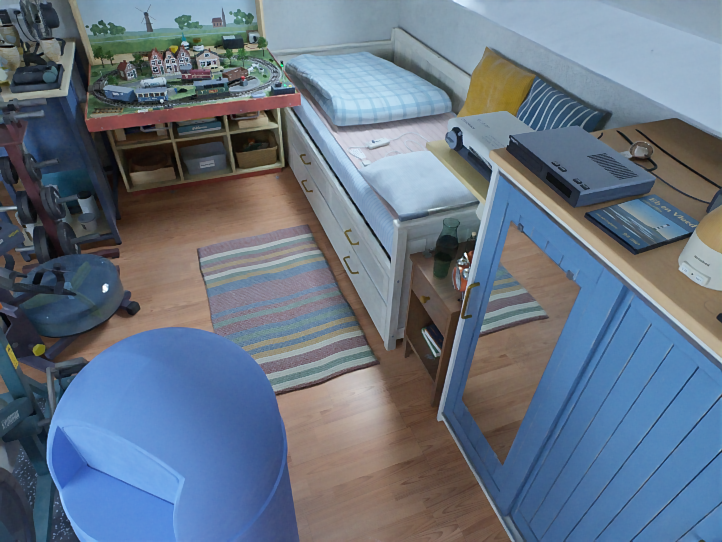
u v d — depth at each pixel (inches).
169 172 127.13
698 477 36.50
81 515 36.87
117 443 33.59
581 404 47.36
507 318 54.17
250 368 40.14
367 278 91.87
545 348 48.82
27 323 81.53
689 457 36.89
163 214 121.52
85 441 36.01
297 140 121.90
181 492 33.23
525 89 88.85
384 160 85.51
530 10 65.23
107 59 110.49
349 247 98.85
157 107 95.64
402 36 132.21
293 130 123.69
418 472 73.35
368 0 130.76
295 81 125.75
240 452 35.74
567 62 82.92
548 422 51.10
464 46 110.03
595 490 48.20
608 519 47.36
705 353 32.16
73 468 38.90
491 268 55.43
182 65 103.51
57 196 95.23
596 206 41.35
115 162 131.78
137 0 112.48
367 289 93.29
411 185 79.28
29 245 105.95
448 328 68.49
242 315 96.27
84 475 39.16
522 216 47.92
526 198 46.08
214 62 111.56
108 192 112.21
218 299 99.31
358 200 90.91
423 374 86.83
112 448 34.69
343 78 113.99
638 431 41.14
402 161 83.99
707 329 31.06
